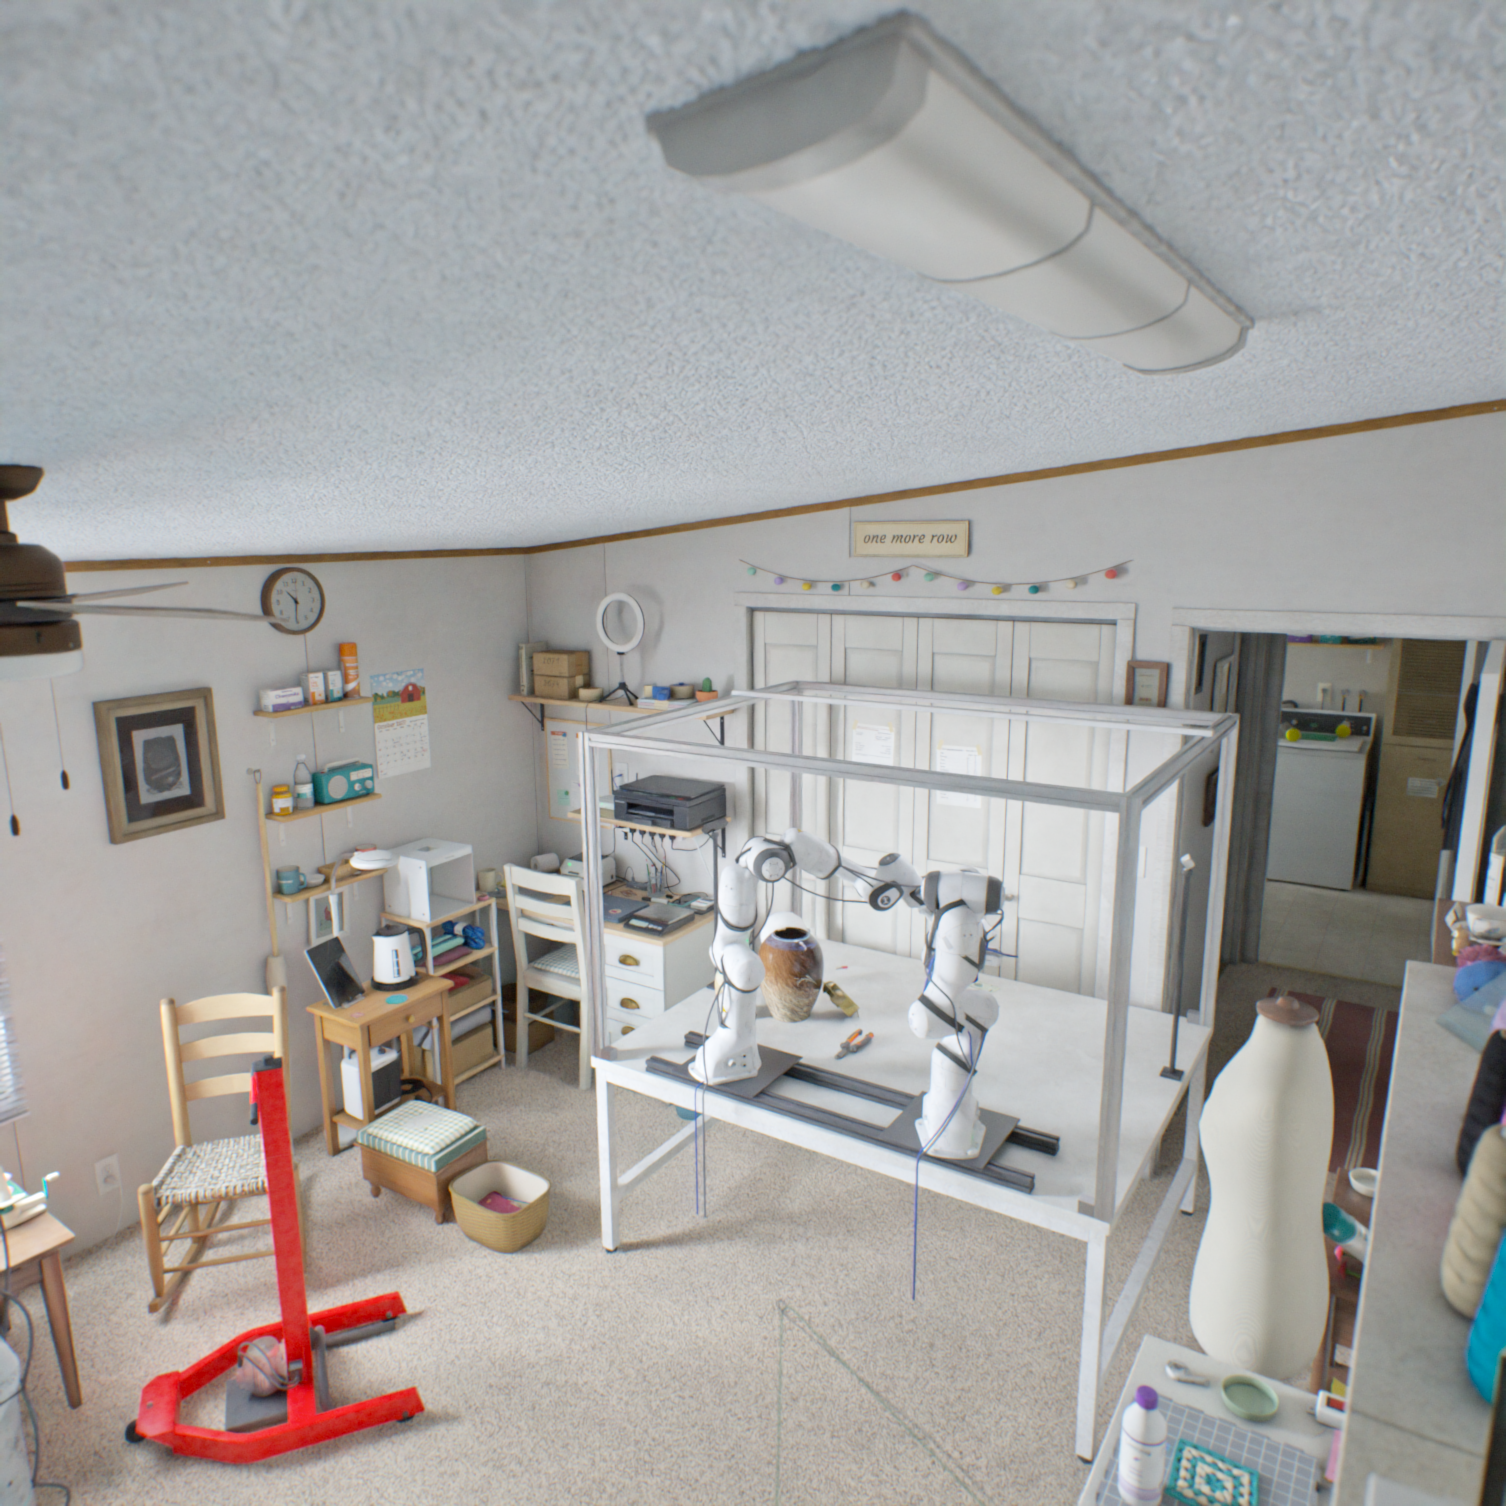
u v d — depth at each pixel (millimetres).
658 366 1515
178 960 3924
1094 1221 2708
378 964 4293
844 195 770
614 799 4729
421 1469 2855
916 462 3170
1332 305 1591
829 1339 3296
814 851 3277
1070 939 4121
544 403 1694
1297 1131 2069
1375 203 1110
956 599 4079
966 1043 2951
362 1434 2965
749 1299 3467
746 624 4605
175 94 642
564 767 5284
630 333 1313
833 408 2042
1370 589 3371
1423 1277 1051
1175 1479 1832
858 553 4253
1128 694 3785
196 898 3958
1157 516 3663
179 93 642
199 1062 4032
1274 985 5770
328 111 679
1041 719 3430
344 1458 2888
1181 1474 1835
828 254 1083
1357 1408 897
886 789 4428
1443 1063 1463
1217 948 3663
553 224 923
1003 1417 3004
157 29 569
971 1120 2937
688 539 4688
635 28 618
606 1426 2983
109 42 576
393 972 4287
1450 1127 1309
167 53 595
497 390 1557
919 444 2739
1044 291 1105
